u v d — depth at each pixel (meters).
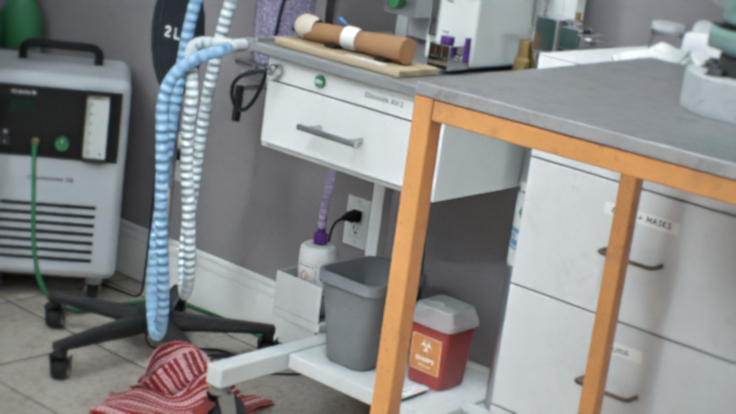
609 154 1.573
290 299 3.187
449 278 3.208
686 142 1.562
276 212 3.519
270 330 3.392
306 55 2.703
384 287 2.907
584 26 2.920
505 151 2.735
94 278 3.628
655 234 2.266
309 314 3.156
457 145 2.613
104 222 3.573
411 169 1.732
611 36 2.884
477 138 2.655
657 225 2.261
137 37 3.763
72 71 3.514
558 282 2.389
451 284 3.207
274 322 3.545
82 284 3.770
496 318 3.140
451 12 2.739
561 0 2.809
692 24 2.770
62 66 3.556
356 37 2.690
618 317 2.325
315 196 3.433
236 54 3.545
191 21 2.871
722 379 2.221
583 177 2.337
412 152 1.728
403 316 1.771
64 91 3.467
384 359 1.792
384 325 1.785
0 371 3.167
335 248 3.175
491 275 3.135
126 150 3.840
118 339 3.436
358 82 2.651
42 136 3.488
